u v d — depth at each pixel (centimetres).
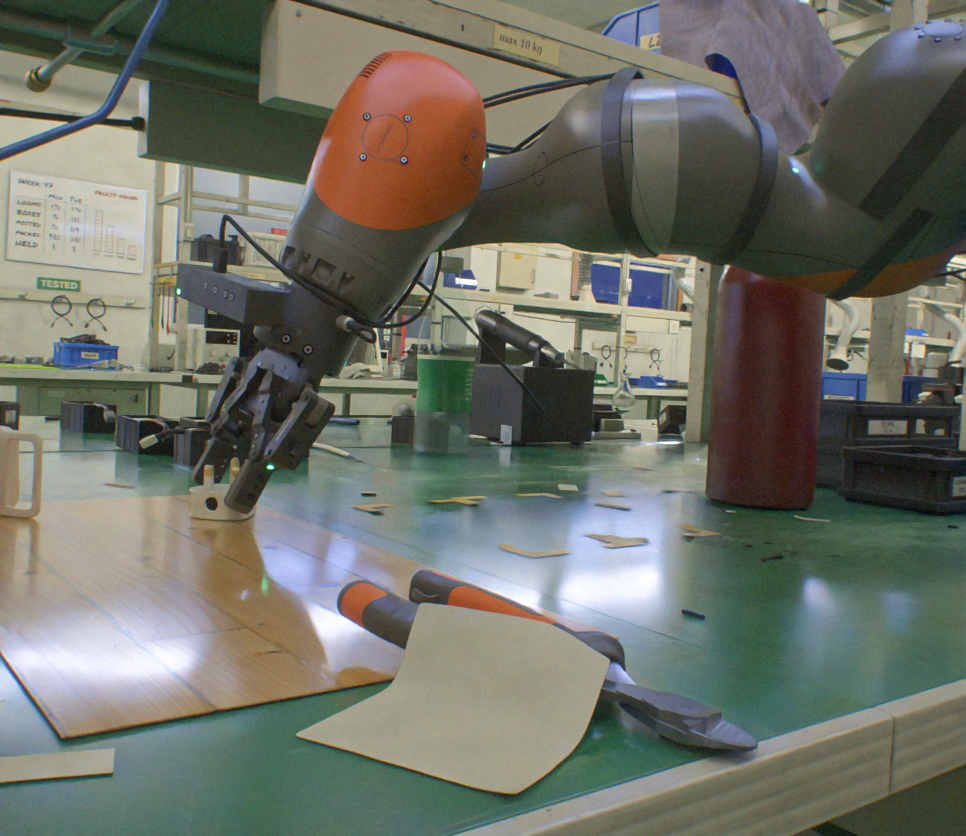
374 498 89.7
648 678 42.0
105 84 682.6
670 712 34.8
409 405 186.1
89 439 128.5
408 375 608.1
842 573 66.6
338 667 40.8
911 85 68.1
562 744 33.8
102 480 92.7
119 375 396.8
